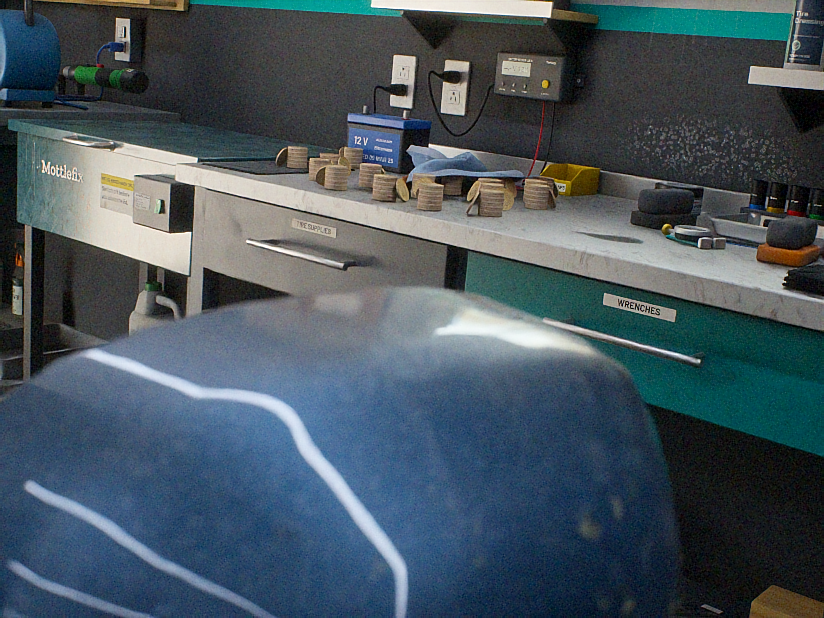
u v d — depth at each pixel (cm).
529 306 162.3
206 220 210.7
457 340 22.3
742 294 137.5
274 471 17.7
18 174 268.5
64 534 16.5
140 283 317.5
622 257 149.3
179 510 16.8
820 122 191.4
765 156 198.6
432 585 17.8
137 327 288.0
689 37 205.9
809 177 193.7
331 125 271.1
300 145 263.6
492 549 18.7
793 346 136.2
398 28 253.3
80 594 16.1
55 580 16.2
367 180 198.4
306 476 17.9
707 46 203.8
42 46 279.1
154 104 318.0
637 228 177.8
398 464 18.9
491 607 18.3
